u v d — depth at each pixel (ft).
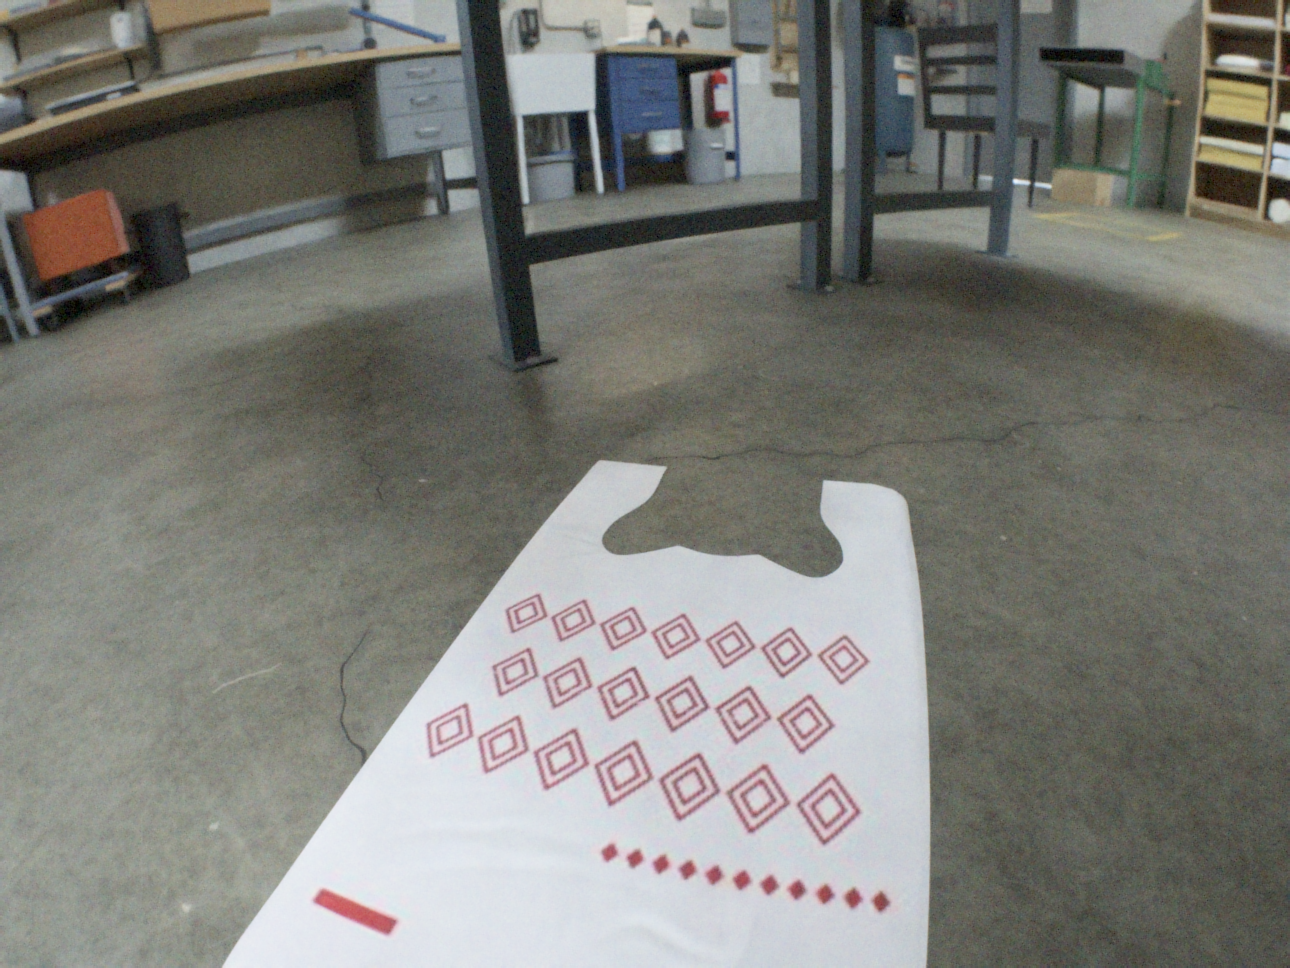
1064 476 1.813
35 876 0.806
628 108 11.477
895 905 0.806
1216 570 1.345
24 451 2.808
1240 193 10.292
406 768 1.087
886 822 0.930
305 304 5.105
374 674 1.311
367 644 1.395
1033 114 14.261
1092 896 0.753
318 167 10.495
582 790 1.039
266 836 0.954
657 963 0.771
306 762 1.102
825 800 0.982
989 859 0.848
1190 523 1.533
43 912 0.748
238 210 9.995
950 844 0.884
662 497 1.873
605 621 1.414
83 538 1.897
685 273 4.601
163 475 2.299
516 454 2.183
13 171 6.746
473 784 1.052
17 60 6.520
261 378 3.307
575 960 0.780
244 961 0.736
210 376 3.504
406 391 2.838
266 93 8.919
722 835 0.944
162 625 1.468
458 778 1.065
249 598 1.561
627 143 13.783
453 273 5.463
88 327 6.590
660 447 2.151
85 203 7.003
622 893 0.871
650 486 1.924
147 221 8.193
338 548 1.749
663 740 1.122
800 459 2.015
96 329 6.266
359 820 0.987
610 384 2.693
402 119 8.879
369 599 1.540
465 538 1.755
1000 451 1.978
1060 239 6.126
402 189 11.442
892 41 14.434
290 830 0.968
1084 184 10.423
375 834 0.962
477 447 2.256
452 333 3.641
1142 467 1.824
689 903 0.848
